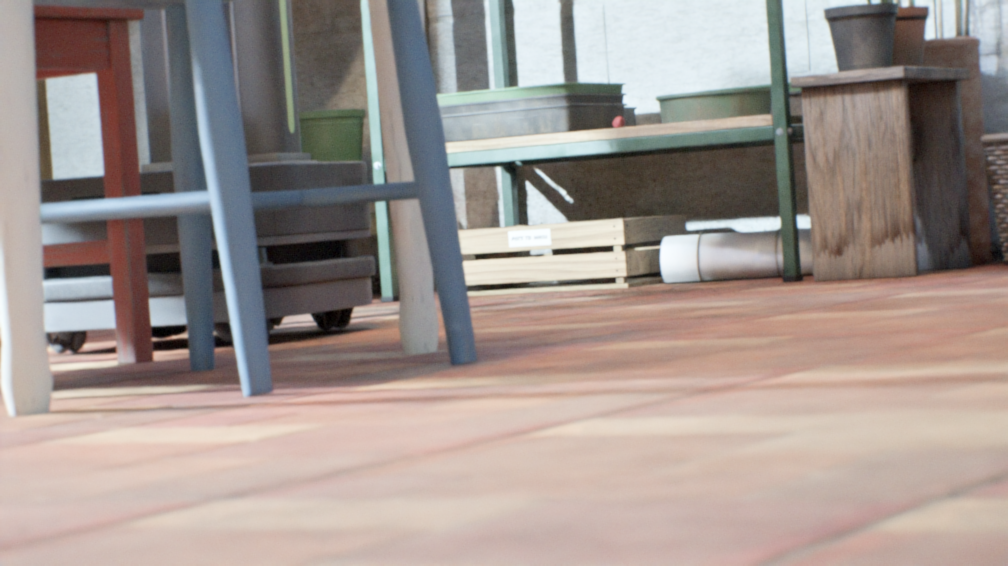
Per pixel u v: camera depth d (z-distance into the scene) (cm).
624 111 504.8
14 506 153.0
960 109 448.9
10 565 124.7
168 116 370.5
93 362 329.1
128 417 222.4
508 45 530.6
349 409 213.4
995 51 476.4
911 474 136.6
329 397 230.0
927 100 451.1
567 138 464.6
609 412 191.6
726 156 506.3
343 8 551.3
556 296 453.6
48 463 181.3
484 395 218.7
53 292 346.6
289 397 233.8
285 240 342.5
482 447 170.1
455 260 266.0
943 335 258.2
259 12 364.9
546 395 213.6
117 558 124.5
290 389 245.2
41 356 235.5
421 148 265.5
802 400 191.0
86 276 349.7
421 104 265.5
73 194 344.8
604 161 520.6
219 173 238.5
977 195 462.9
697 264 469.4
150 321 319.6
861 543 111.5
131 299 317.0
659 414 186.5
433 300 295.3
